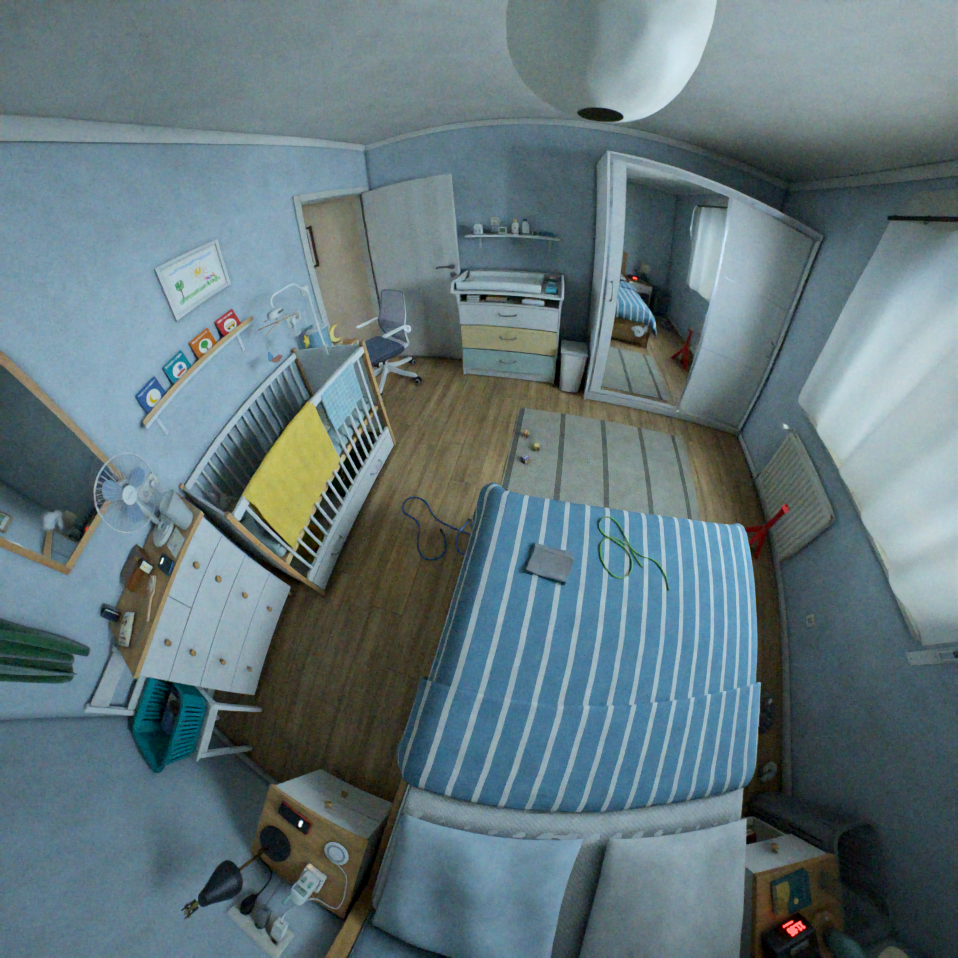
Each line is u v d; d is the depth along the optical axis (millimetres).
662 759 477
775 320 1198
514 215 1847
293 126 570
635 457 2083
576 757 569
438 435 2336
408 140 1260
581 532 1156
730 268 1135
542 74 154
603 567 1048
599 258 1706
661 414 2395
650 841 254
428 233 1987
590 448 2162
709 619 815
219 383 1186
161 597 573
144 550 691
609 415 2396
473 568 1107
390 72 375
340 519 1693
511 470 2073
